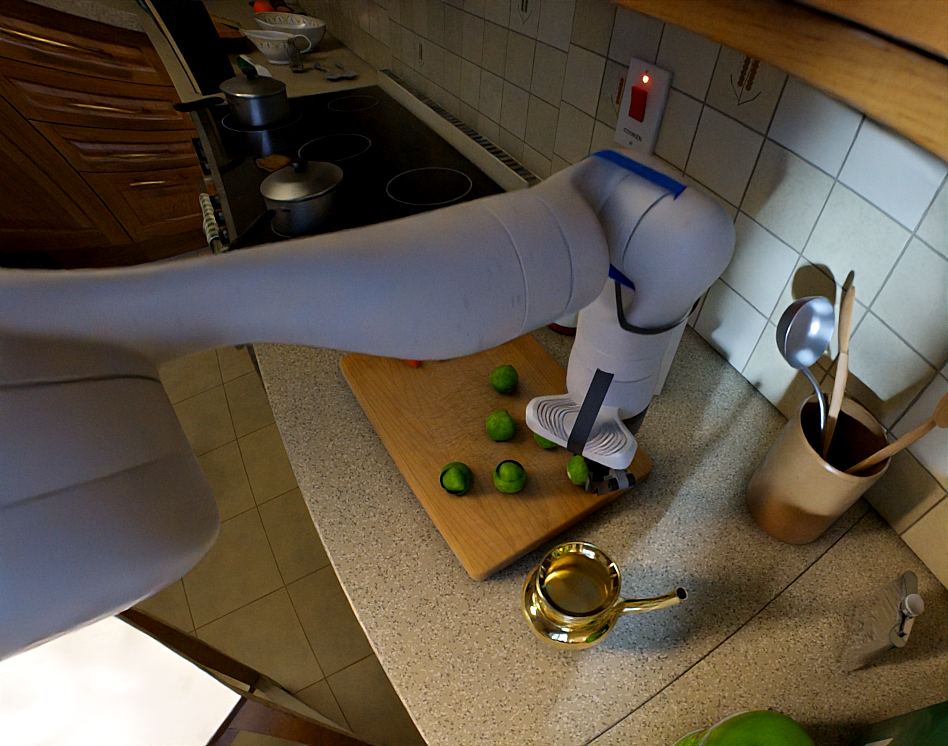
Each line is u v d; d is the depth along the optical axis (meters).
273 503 1.434
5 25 1.394
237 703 0.434
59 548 0.109
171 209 1.840
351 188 0.945
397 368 0.645
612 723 0.457
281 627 1.220
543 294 0.229
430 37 1.105
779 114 0.541
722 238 0.273
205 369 1.678
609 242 0.290
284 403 0.604
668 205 0.267
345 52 1.600
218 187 0.902
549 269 0.225
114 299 0.127
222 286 0.149
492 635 0.490
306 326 0.180
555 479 0.588
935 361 0.521
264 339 0.181
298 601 1.277
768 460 0.592
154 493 0.130
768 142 0.572
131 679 0.424
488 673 0.465
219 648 1.138
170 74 1.221
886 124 0.220
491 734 0.430
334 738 0.719
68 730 0.396
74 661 0.425
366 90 1.340
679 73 0.620
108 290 0.125
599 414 0.409
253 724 0.473
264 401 1.649
